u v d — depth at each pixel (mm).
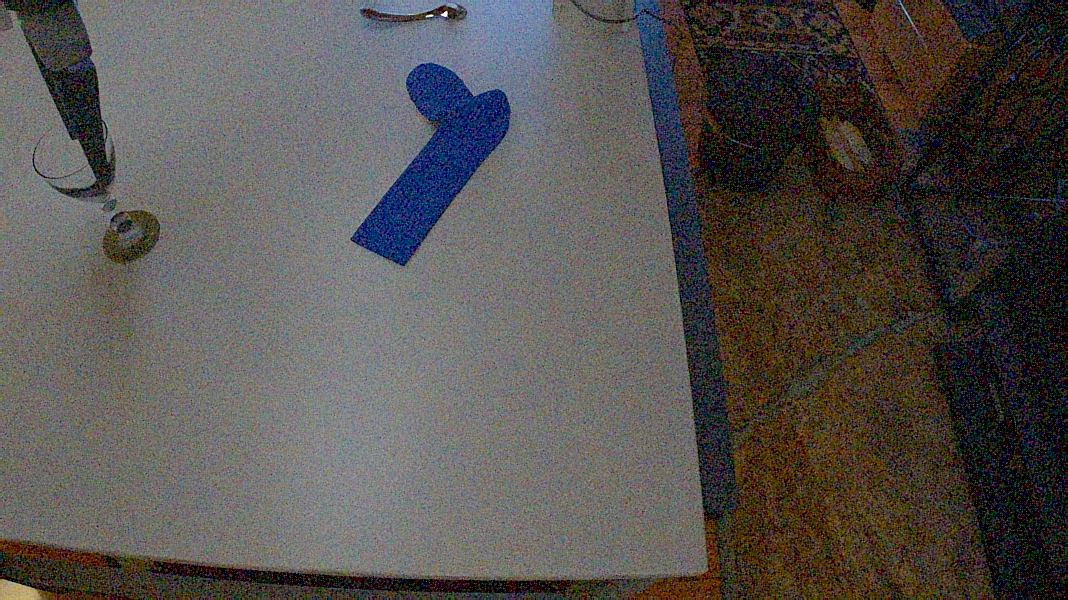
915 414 1429
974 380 1425
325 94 750
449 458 562
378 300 629
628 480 557
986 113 1498
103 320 610
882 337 1520
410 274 643
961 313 1510
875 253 1631
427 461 560
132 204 674
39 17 409
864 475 1362
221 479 545
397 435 570
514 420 579
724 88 1520
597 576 525
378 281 638
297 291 631
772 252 1620
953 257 1636
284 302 625
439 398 586
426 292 634
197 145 713
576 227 673
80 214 667
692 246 670
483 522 538
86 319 609
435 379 594
